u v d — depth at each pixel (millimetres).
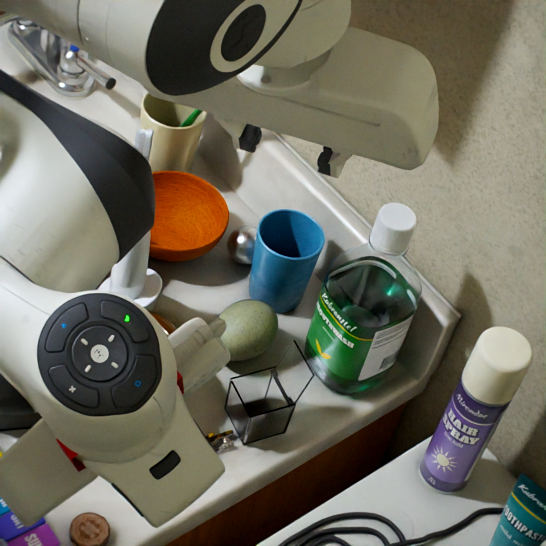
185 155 1472
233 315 1331
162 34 620
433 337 1351
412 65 794
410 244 1359
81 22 643
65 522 1201
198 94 856
